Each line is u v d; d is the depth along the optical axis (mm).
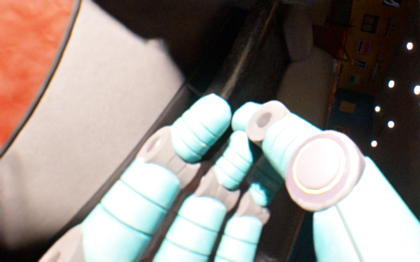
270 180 88
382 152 4699
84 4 363
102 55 428
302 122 85
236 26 1248
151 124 620
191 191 58
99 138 373
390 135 4634
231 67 782
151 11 638
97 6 407
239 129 100
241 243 51
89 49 382
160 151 52
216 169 71
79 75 342
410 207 1968
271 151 72
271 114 97
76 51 338
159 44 691
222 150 84
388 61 7758
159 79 690
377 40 7452
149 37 636
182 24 823
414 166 2664
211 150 557
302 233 3530
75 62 333
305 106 1074
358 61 8382
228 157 79
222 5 1122
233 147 85
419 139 3208
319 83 1189
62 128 265
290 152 65
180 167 55
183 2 814
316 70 1250
